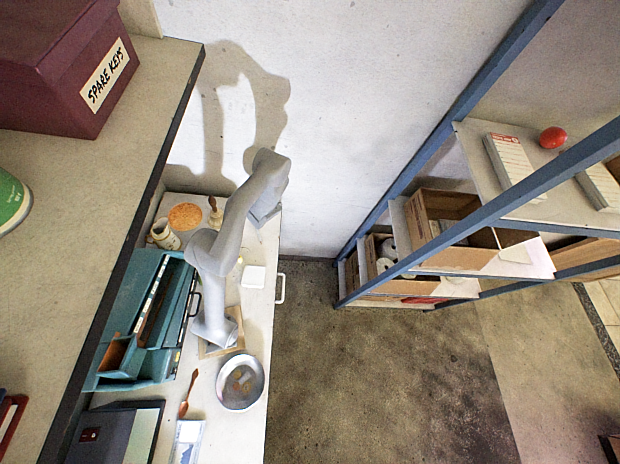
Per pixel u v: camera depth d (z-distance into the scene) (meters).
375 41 0.515
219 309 0.540
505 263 0.933
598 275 1.842
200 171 0.890
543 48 0.526
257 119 0.689
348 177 0.918
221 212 0.885
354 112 0.668
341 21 0.484
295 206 1.103
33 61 0.199
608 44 0.519
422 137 0.746
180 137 0.748
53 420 0.169
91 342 0.199
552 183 0.404
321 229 1.311
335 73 0.575
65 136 0.270
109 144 0.278
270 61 0.551
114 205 0.247
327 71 0.570
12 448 0.160
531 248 0.993
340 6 0.463
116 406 0.601
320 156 0.820
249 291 0.828
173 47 0.379
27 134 0.265
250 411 0.681
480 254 0.806
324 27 0.493
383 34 0.504
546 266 0.964
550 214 0.541
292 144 0.772
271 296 0.834
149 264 0.646
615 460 1.475
